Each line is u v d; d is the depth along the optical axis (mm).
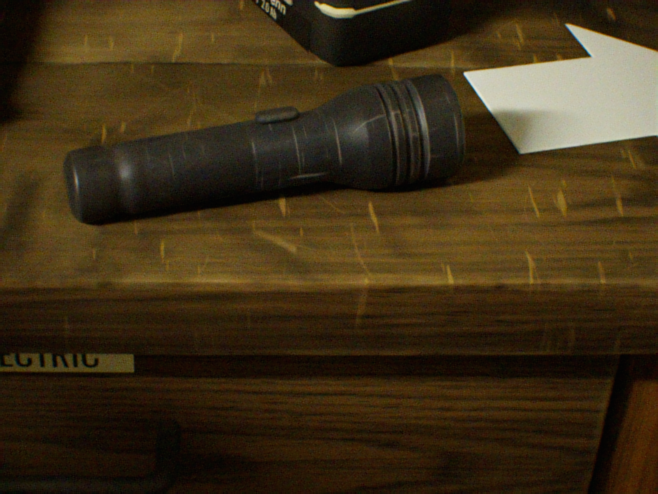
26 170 654
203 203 642
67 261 607
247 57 736
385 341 626
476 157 678
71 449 711
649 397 726
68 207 635
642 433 741
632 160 684
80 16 760
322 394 698
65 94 702
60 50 734
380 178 636
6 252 609
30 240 616
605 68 743
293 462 724
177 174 616
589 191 663
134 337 618
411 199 651
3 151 664
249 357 681
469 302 616
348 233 631
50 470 719
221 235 625
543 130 696
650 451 749
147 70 722
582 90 726
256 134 625
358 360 686
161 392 692
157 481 673
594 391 707
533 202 654
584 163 679
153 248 616
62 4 769
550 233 638
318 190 653
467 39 761
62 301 604
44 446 709
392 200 650
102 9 767
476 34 765
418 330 624
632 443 745
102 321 611
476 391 702
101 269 604
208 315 613
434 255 622
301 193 651
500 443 724
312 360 685
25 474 720
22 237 618
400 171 636
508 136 692
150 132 681
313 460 724
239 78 720
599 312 623
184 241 621
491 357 690
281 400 699
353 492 739
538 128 697
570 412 714
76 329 613
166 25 757
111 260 609
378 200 650
